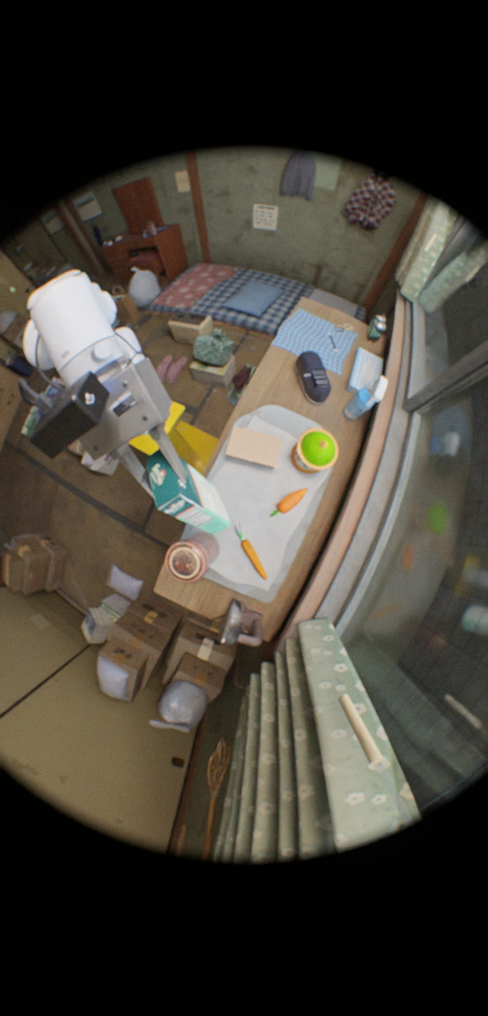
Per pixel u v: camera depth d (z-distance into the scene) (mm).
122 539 1493
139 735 678
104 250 956
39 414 1025
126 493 1504
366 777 82
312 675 307
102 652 808
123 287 1594
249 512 725
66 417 127
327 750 141
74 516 1500
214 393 1527
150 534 1494
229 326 1524
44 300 92
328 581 589
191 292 1468
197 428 1518
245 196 543
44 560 1210
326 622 498
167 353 1543
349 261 1028
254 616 719
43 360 175
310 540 753
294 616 591
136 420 216
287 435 732
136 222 768
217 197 563
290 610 781
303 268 1320
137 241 921
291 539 722
